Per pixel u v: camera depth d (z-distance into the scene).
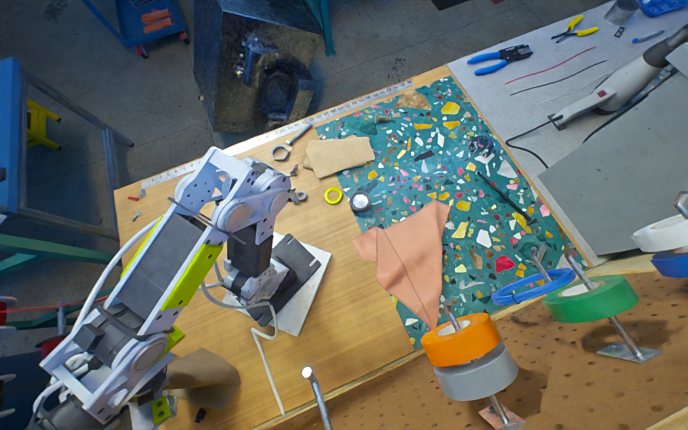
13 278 1.671
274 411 0.600
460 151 0.791
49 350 0.853
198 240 0.302
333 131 0.838
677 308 0.263
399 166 0.785
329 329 0.650
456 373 0.213
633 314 0.290
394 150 0.804
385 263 0.690
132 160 1.915
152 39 2.122
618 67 0.861
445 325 0.265
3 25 2.490
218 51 1.246
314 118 0.858
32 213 1.102
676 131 0.440
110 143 1.715
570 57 0.885
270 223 0.425
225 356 0.643
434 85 0.876
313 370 0.623
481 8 2.229
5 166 1.071
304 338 0.646
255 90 1.501
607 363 0.227
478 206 0.732
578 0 2.199
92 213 1.791
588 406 0.190
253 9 1.207
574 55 0.887
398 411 0.308
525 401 0.226
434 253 0.674
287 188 0.417
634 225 0.559
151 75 2.179
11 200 1.030
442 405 0.279
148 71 2.196
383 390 0.394
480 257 0.687
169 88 2.122
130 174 1.877
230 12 1.116
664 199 0.492
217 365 0.596
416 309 0.653
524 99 0.840
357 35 2.203
